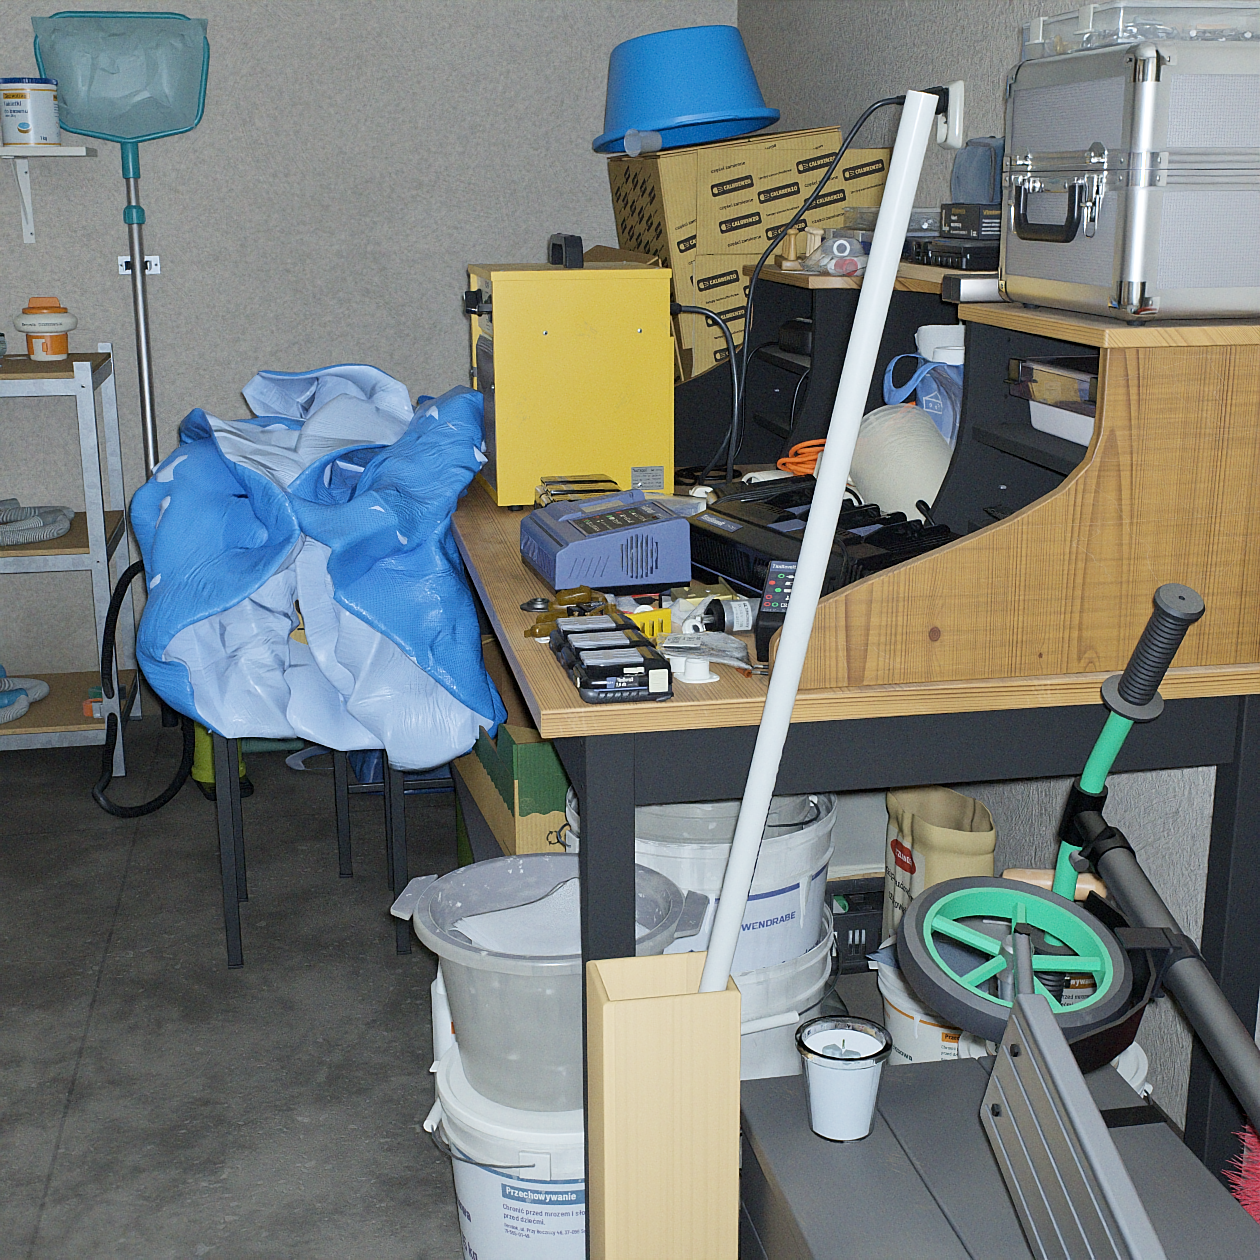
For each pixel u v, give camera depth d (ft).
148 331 12.523
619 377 8.247
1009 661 5.486
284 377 9.065
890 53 9.641
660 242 9.793
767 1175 5.111
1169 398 5.360
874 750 5.550
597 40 12.762
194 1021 8.485
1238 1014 6.022
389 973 8.991
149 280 12.607
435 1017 7.300
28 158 12.249
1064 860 5.492
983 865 8.036
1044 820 8.101
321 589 8.392
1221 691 5.599
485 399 8.610
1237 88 5.110
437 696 8.501
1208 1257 4.629
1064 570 5.442
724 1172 5.318
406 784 10.173
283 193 12.626
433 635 8.204
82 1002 8.688
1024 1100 4.181
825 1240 4.712
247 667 8.174
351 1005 8.642
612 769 5.358
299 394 9.502
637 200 10.312
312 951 9.254
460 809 8.730
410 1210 6.912
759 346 9.442
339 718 8.647
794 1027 6.868
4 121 11.725
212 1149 7.356
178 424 12.903
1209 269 5.237
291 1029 8.399
